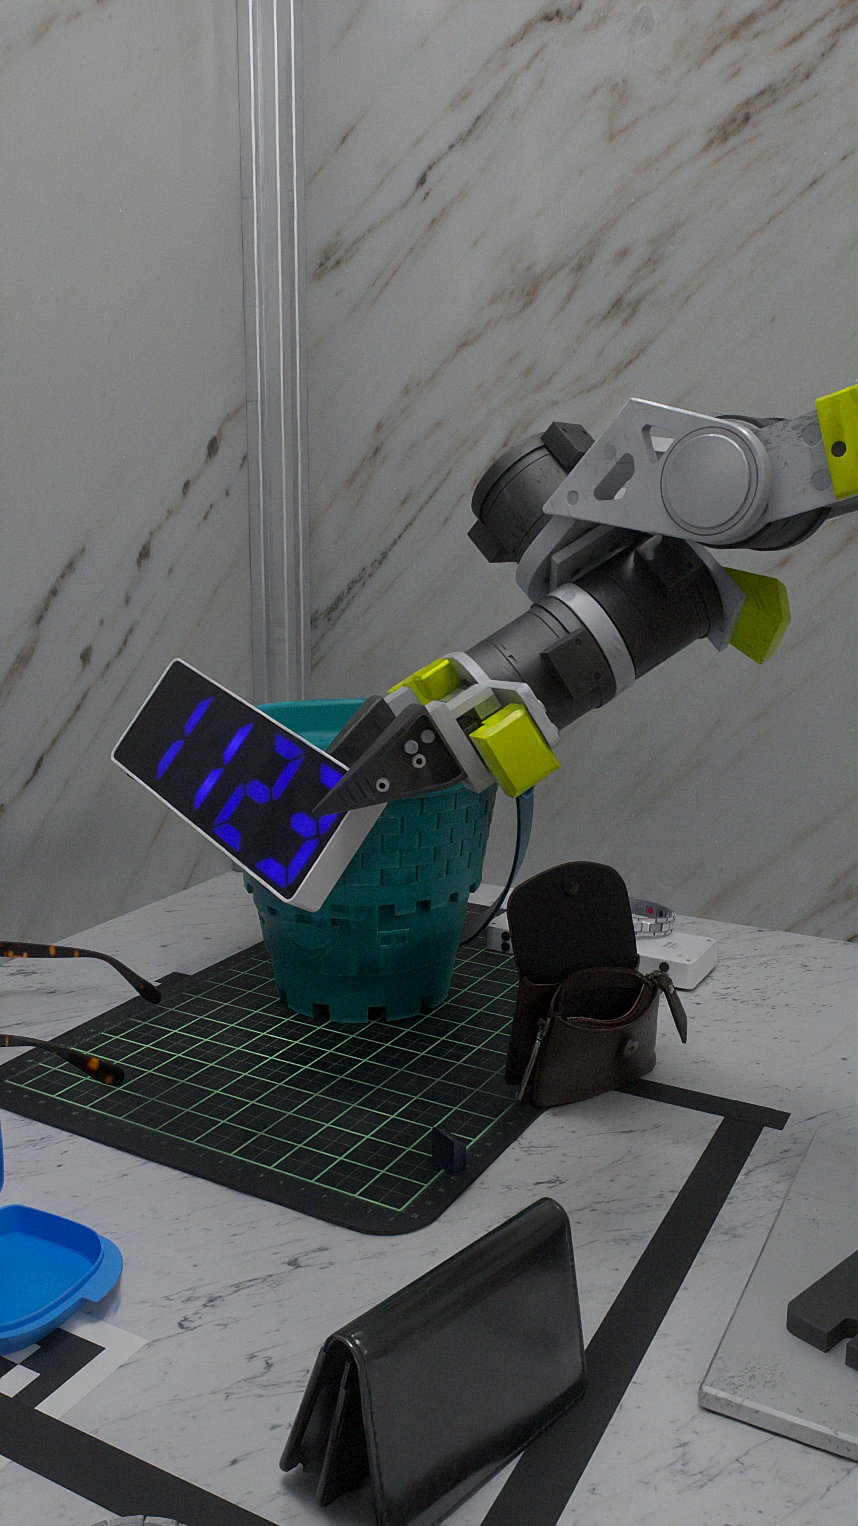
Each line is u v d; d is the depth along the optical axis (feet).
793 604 3.009
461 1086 2.273
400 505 3.480
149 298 3.119
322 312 3.490
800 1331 1.541
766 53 2.819
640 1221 1.855
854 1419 1.406
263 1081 2.288
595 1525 1.294
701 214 2.950
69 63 2.809
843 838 3.052
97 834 3.147
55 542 2.918
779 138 2.838
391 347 3.406
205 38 3.208
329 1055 2.401
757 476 1.541
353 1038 2.480
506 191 3.170
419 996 2.582
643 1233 1.824
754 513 1.554
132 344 3.081
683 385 3.042
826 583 2.963
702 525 1.594
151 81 3.048
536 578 1.834
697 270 2.978
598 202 3.062
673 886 3.290
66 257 2.859
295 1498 1.327
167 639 3.313
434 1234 1.818
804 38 2.776
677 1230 1.831
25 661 2.872
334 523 3.595
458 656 1.763
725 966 2.917
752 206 2.892
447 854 2.463
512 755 1.536
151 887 3.357
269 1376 1.515
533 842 3.468
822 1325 1.525
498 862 3.534
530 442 1.838
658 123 2.960
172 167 3.146
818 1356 1.512
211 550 3.442
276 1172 1.971
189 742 1.910
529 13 3.061
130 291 3.056
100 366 2.991
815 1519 1.303
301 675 3.688
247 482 3.557
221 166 3.315
